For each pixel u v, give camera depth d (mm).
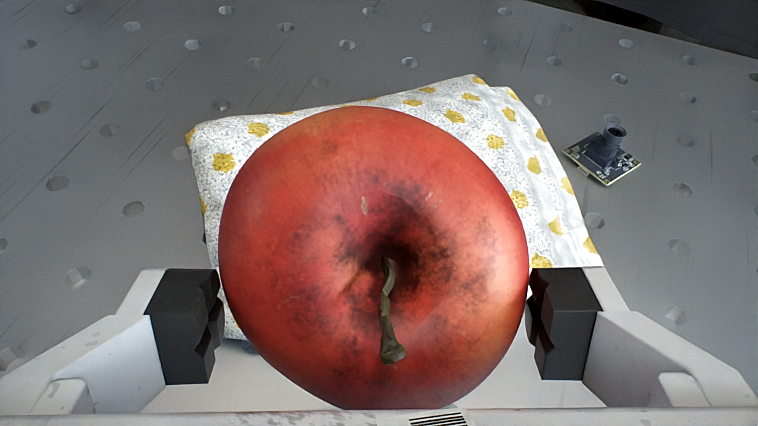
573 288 120
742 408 83
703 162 417
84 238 339
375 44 472
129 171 372
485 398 299
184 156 395
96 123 395
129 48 445
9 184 358
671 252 366
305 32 474
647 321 111
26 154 374
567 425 79
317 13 492
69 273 326
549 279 123
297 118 329
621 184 398
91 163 373
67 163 372
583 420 80
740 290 352
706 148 427
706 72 483
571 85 459
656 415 81
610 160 399
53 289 318
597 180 399
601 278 123
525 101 443
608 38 502
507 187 337
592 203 386
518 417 81
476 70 462
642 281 351
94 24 459
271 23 478
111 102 408
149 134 393
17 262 326
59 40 444
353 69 451
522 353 316
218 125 311
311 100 426
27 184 359
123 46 446
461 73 458
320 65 451
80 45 443
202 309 117
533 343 131
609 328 112
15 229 339
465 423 79
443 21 499
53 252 332
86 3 475
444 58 468
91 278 323
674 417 81
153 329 113
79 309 312
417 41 479
